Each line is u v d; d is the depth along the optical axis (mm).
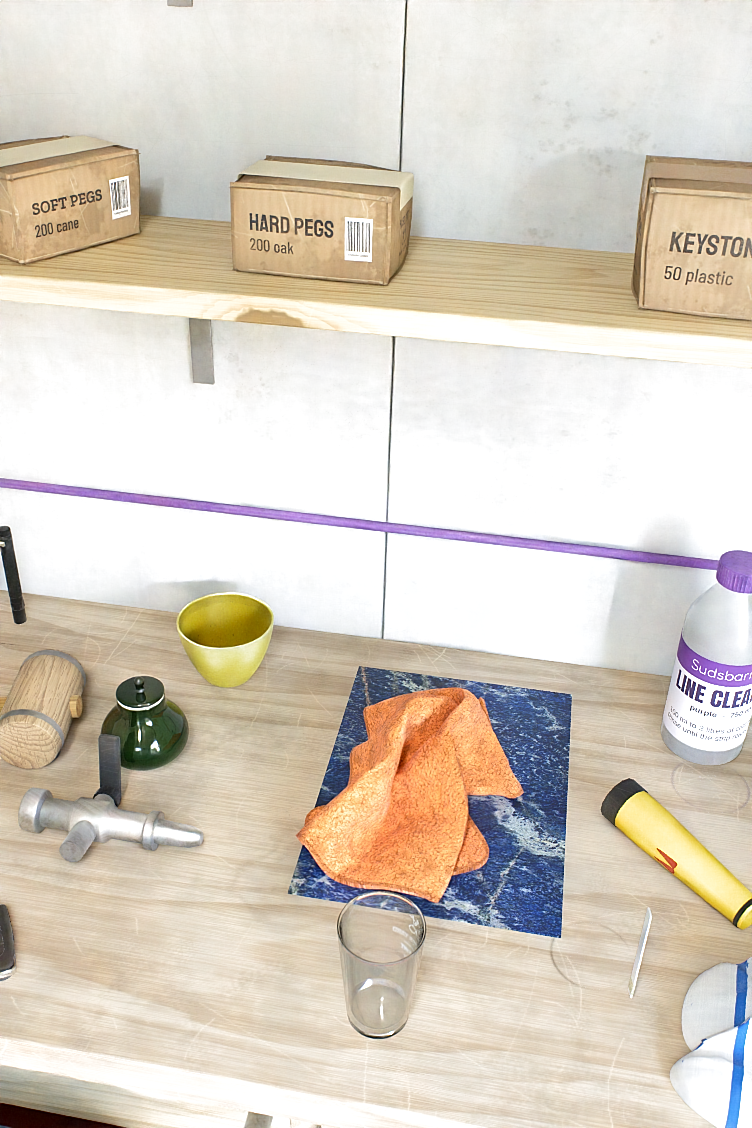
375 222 817
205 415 1122
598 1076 790
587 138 916
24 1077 887
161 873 936
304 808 1005
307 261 843
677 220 770
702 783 1047
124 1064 791
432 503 1130
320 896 917
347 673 1175
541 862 956
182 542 1213
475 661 1199
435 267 887
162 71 949
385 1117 768
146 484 1180
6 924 868
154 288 827
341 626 1236
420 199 968
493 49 893
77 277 841
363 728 1097
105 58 951
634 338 781
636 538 1109
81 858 948
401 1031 816
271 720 1107
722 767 1067
